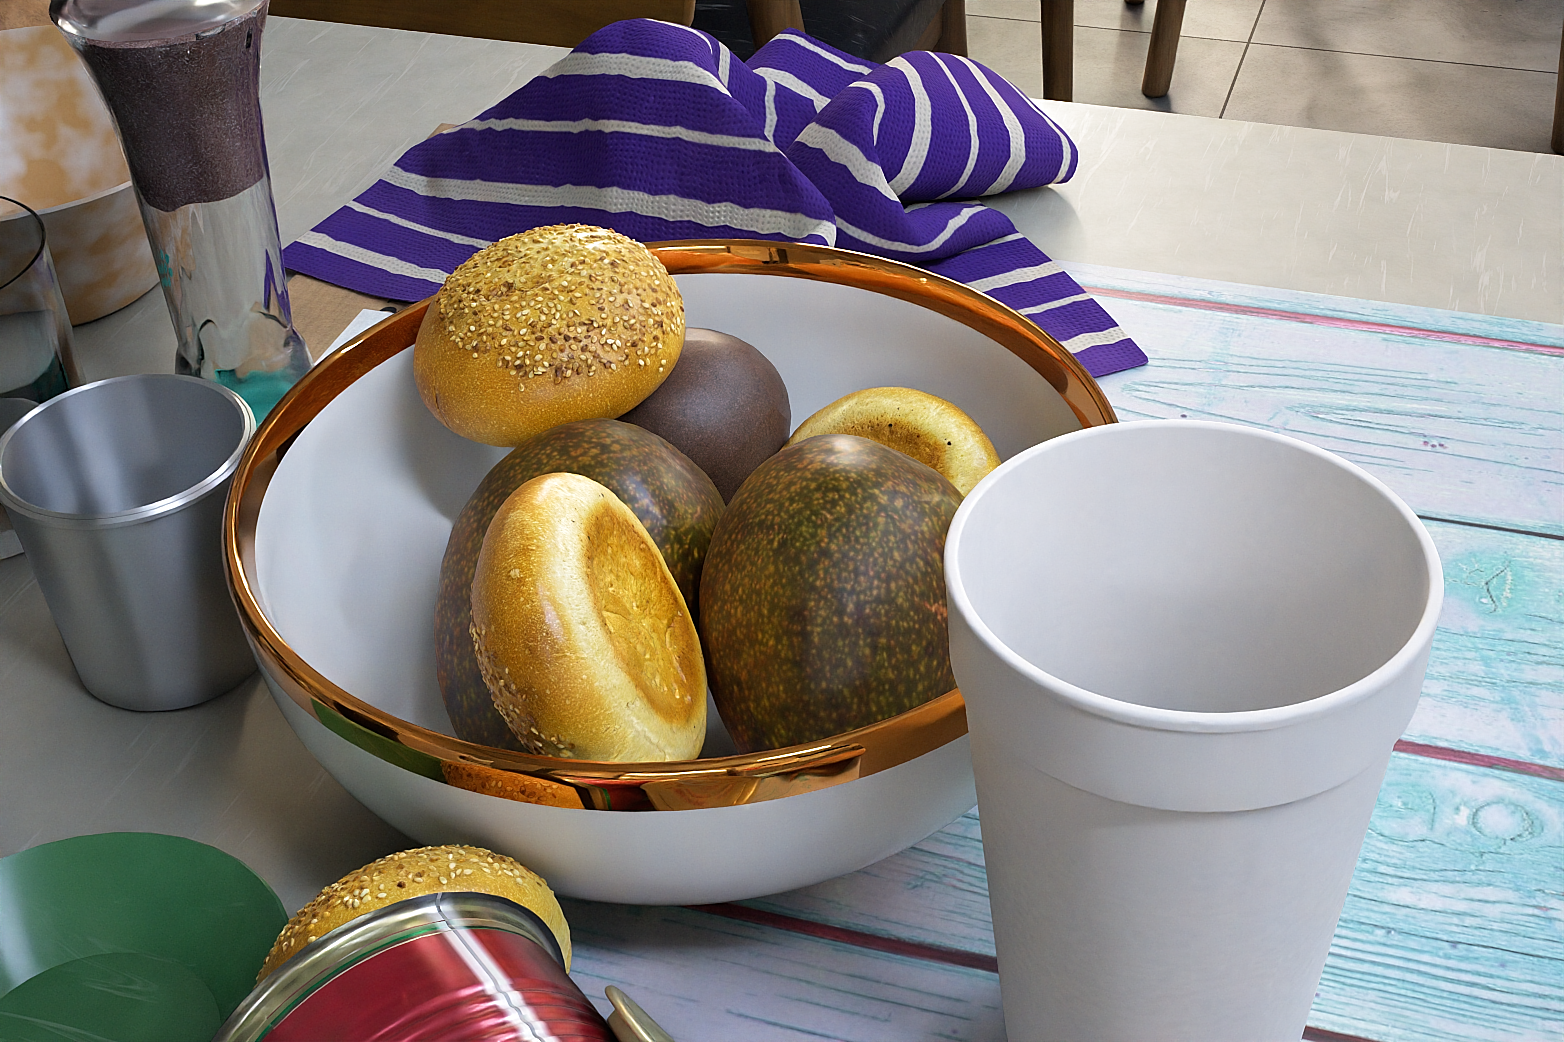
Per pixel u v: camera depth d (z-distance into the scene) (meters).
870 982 0.540
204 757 0.617
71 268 0.769
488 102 0.933
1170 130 0.888
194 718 0.630
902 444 0.608
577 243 0.608
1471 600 0.646
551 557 0.488
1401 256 0.804
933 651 0.528
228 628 0.624
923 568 0.529
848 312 0.651
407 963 0.436
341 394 0.614
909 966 0.544
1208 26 2.680
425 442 0.643
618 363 0.591
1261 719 0.395
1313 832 0.424
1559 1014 0.524
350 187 0.878
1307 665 0.480
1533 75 2.542
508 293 0.598
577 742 0.489
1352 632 0.464
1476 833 0.572
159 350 0.787
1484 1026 0.522
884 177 0.776
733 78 0.826
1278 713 0.396
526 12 1.215
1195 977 0.447
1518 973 0.534
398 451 0.636
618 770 0.476
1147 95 2.539
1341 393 0.733
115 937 0.555
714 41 0.811
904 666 0.523
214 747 0.620
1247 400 0.732
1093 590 0.487
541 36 1.218
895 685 0.522
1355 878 0.561
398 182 0.864
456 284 0.609
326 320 0.791
